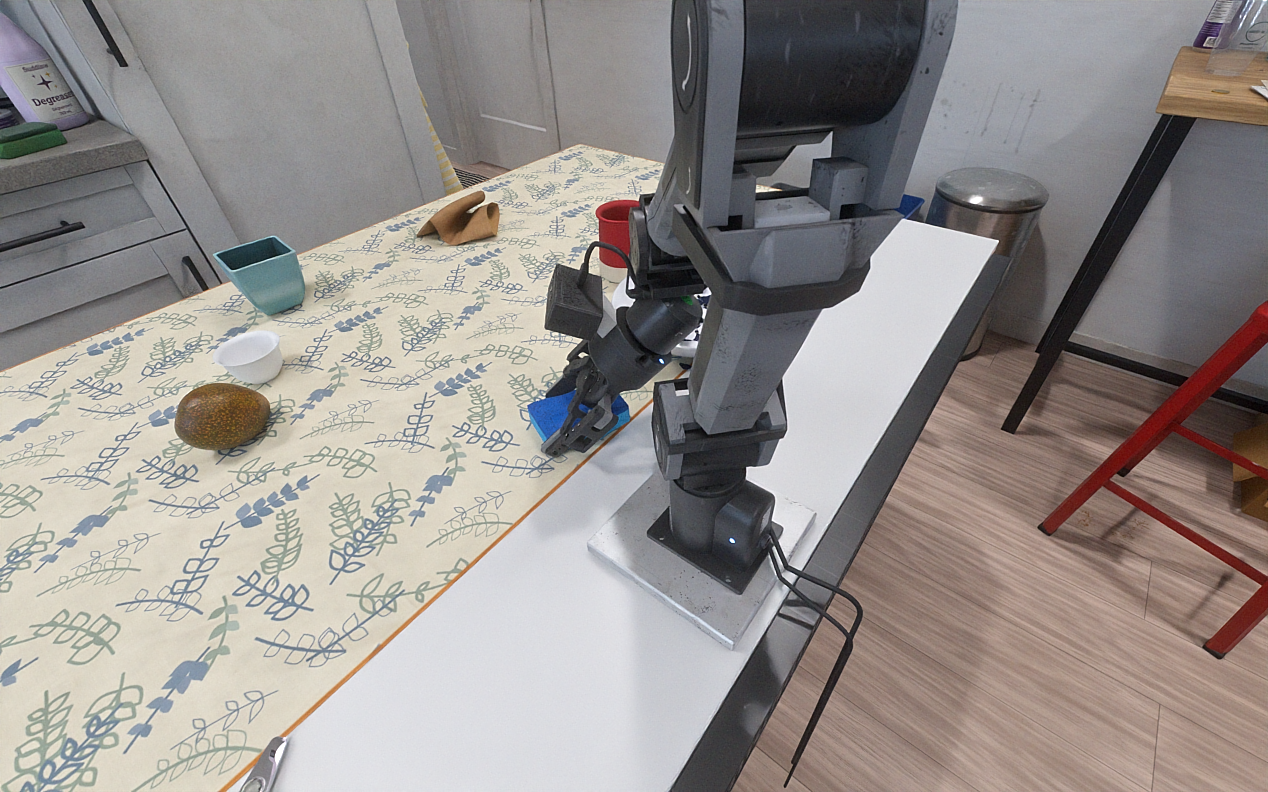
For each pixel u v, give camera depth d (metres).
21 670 0.442
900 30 0.176
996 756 1.009
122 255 1.069
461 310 0.835
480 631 0.457
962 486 1.479
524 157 3.279
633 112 2.517
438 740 0.397
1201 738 1.022
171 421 0.663
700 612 0.450
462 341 0.774
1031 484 1.478
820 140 0.233
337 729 0.404
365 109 1.314
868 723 1.055
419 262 0.958
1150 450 1.422
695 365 0.337
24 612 0.480
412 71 1.356
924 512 1.419
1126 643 1.156
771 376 0.300
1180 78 1.116
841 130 0.236
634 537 0.506
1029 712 1.062
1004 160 1.728
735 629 0.439
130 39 0.971
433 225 1.002
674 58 0.211
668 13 2.167
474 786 0.376
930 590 1.257
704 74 0.178
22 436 0.650
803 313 0.244
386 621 0.465
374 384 0.706
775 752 1.023
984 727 1.045
